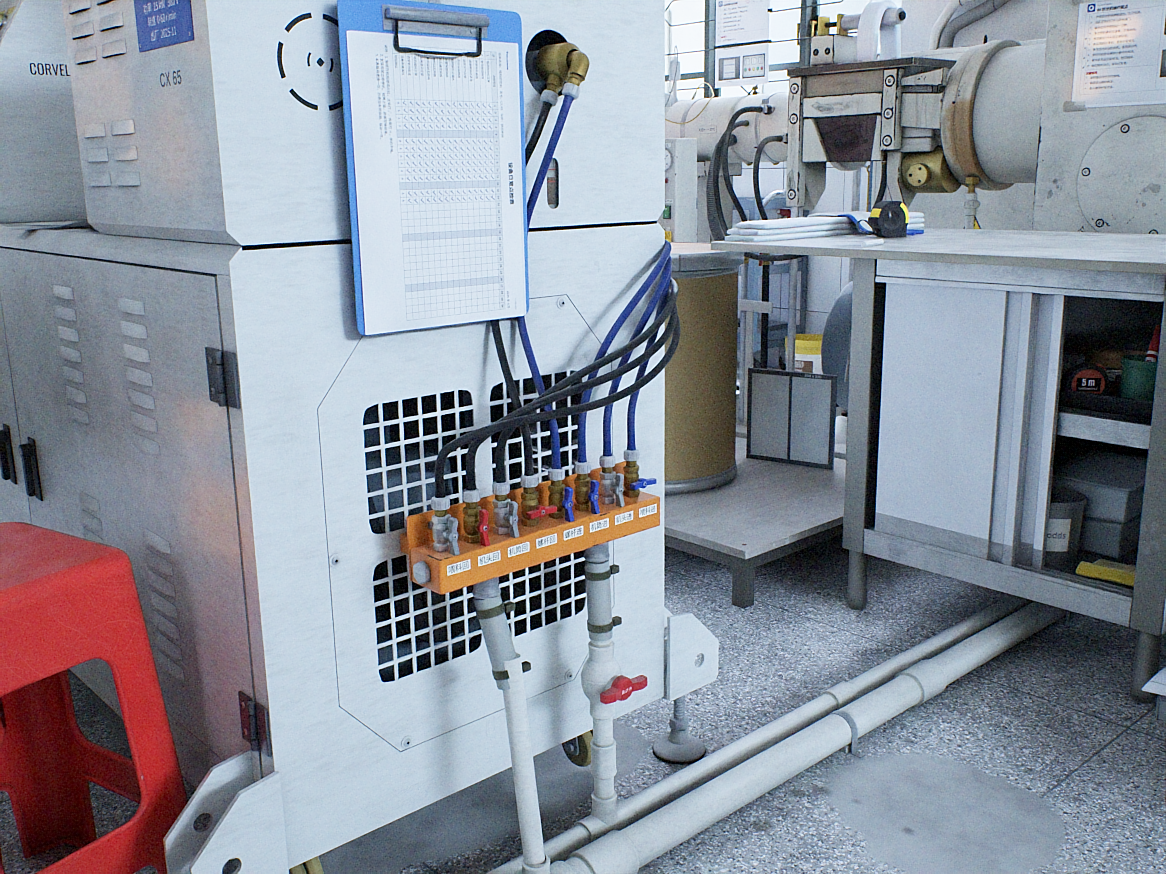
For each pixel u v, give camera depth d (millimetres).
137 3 1113
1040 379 1865
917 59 2646
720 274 2488
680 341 2473
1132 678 1811
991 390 1905
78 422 1481
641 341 1322
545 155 1239
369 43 1093
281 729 1182
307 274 1116
